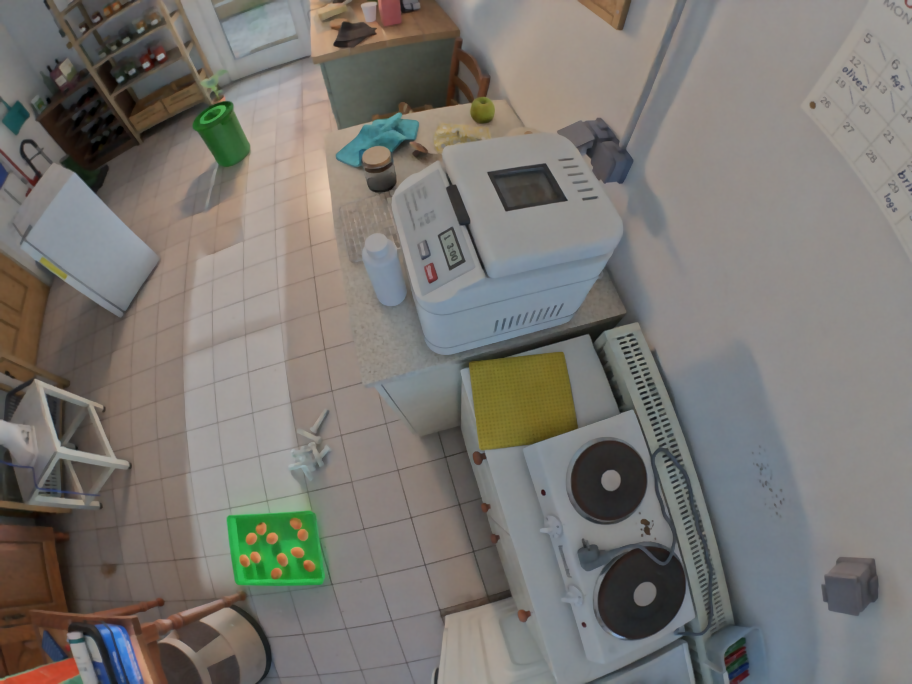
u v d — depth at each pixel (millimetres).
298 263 1840
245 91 2460
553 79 764
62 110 1709
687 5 329
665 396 702
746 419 513
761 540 494
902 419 232
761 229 396
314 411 1591
